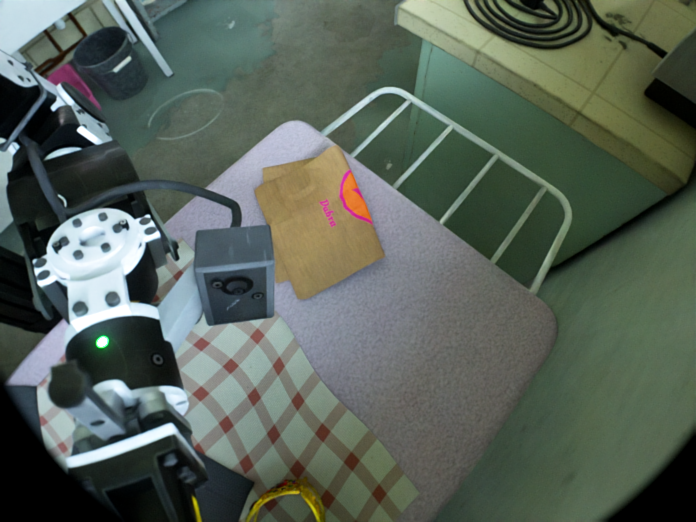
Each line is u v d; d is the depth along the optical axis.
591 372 0.327
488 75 0.488
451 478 0.266
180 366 0.307
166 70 1.625
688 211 0.362
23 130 0.279
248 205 0.381
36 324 0.390
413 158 0.816
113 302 0.166
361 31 1.784
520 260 0.791
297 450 0.277
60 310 0.196
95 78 1.454
